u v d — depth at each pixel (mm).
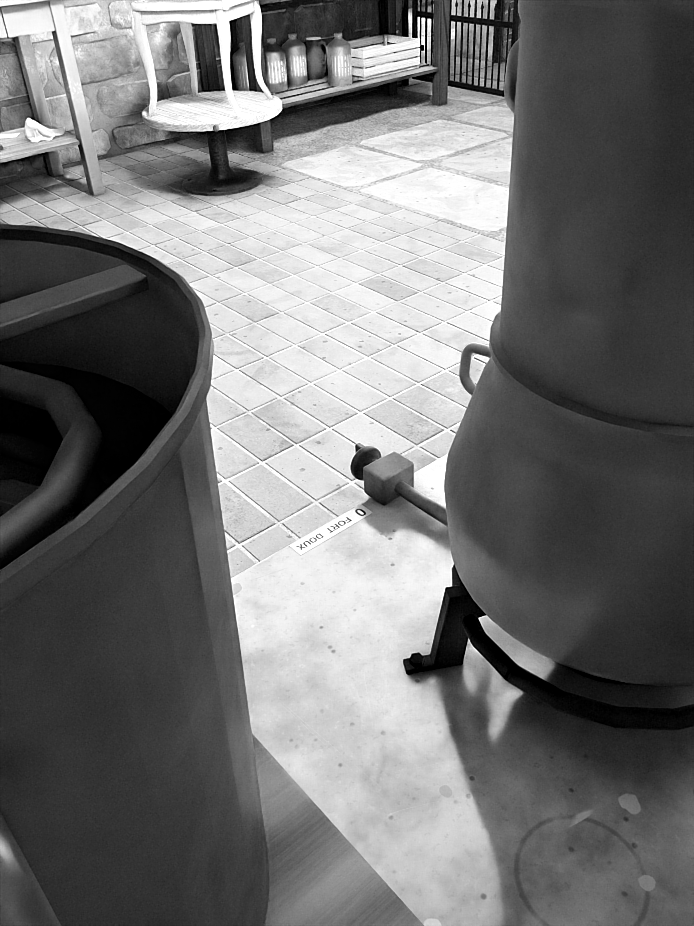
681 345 401
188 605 204
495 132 4586
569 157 388
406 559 747
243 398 2379
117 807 196
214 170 3987
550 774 565
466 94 5374
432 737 593
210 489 217
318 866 359
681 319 393
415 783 564
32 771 168
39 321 231
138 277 246
